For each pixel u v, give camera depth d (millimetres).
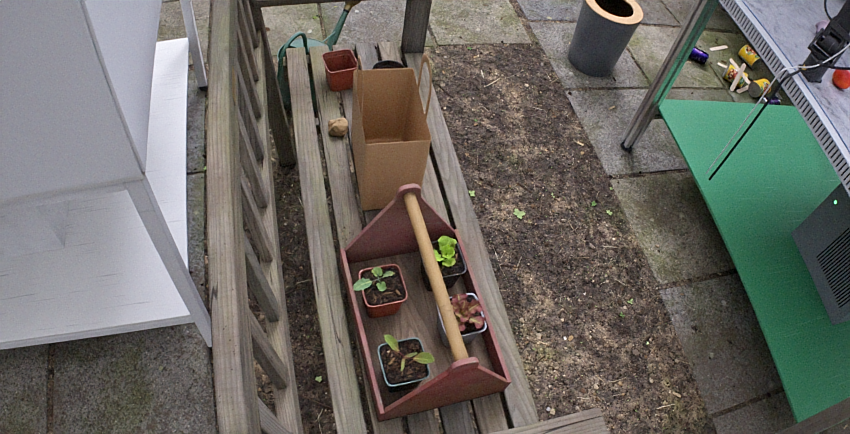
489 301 1153
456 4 2414
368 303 1026
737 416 1548
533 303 1672
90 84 651
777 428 1538
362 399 1455
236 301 609
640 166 2033
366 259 1152
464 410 1025
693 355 1642
